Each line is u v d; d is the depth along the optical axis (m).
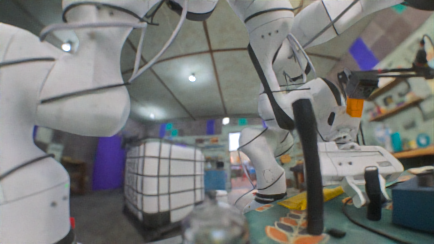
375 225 0.077
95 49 0.073
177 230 1.150
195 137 4.084
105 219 0.952
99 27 0.063
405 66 0.522
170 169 1.276
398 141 0.553
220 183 3.345
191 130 4.131
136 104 2.724
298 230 0.127
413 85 0.490
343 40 1.124
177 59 1.620
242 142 0.387
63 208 0.055
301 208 0.185
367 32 0.823
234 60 1.764
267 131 0.404
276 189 0.355
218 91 2.618
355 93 0.133
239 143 0.405
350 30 0.942
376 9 0.091
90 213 0.936
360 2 0.103
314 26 0.184
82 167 1.609
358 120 0.167
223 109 3.503
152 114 3.291
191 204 1.400
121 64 1.414
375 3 0.083
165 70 1.805
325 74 1.910
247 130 0.391
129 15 0.091
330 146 0.181
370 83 0.109
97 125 0.109
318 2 0.145
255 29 0.181
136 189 1.093
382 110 0.876
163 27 1.057
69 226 0.058
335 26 0.159
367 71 0.294
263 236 0.127
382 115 0.855
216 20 1.088
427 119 0.396
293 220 0.159
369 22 0.722
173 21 1.014
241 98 2.948
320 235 0.103
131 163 1.319
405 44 0.433
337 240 0.083
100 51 0.080
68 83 0.062
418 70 0.128
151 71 1.754
